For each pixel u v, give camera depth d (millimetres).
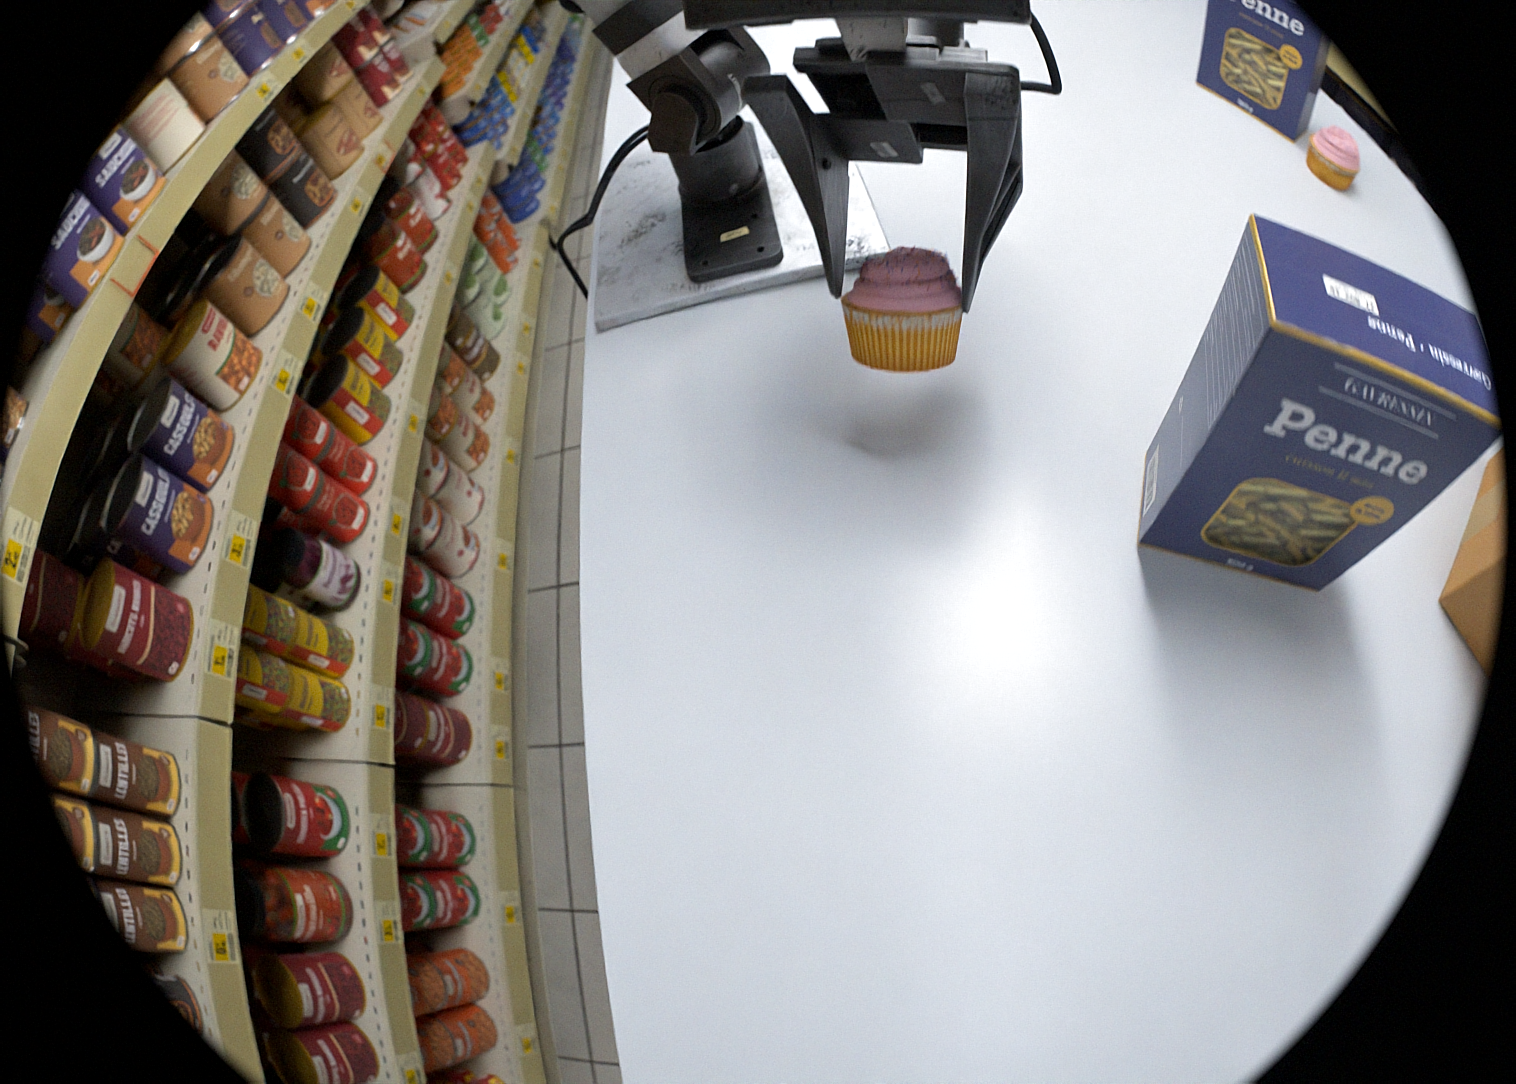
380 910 627
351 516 826
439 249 1113
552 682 1154
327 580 753
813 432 402
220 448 588
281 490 709
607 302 475
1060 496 350
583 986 906
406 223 1043
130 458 490
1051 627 323
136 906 325
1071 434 363
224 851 437
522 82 1510
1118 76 506
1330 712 256
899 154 297
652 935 300
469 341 1235
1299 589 289
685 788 332
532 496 1333
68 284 368
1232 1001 207
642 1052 271
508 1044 764
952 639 333
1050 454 361
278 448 690
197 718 483
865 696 332
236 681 563
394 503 874
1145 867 258
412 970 685
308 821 605
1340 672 262
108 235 394
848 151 305
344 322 908
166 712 480
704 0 187
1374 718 243
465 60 1187
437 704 966
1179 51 517
